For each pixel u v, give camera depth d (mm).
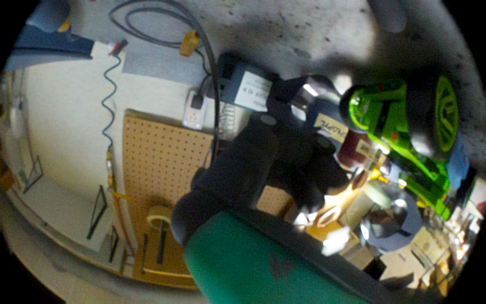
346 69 91
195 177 115
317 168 71
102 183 426
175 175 464
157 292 624
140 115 383
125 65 272
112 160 373
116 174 432
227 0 57
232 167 51
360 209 1170
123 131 358
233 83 191
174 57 279
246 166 53
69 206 310
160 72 315
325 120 238
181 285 464
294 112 151
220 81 186
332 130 237
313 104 255
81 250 322
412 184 72
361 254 1873
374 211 1291
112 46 129
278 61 151
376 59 52
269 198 613
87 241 264
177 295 675
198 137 431
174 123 424
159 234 449
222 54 171
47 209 190
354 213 1140
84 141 340
